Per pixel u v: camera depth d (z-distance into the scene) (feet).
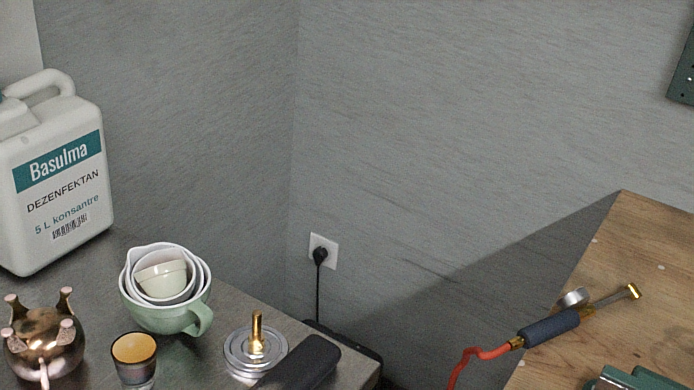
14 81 3.276
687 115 4.039
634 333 3.360
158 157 4.387
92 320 3.009
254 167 5.384
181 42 4.176
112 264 3.308
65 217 3.194
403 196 5.387
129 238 3.473
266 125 5.307
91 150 3.176
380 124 5.194
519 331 3.193
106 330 2.970
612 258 3.825
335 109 5.350
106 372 2.791
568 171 4.581
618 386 2.520
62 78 3.088
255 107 5.092
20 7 3.160
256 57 4.874
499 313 5.413
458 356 5.846
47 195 3.055
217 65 4.544
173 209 4.716
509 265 5.161
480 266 5.304
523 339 3.158
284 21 4.999
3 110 2.798
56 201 3.112
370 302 6.104
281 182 5.827
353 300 6.205
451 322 5.715
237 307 3.155
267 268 6.187
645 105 4.136
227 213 5.302
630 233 4.034
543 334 3.184
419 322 5.904
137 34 3.854
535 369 3.111
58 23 3.394
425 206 5.320
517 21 4.309
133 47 3.865
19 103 2.854
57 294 3.115
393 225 5.571
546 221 4.834
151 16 3.893
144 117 4.146
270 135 5.408
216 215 5.185
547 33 4.246
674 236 4.051
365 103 5.179
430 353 6.002
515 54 4.411
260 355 2.878
